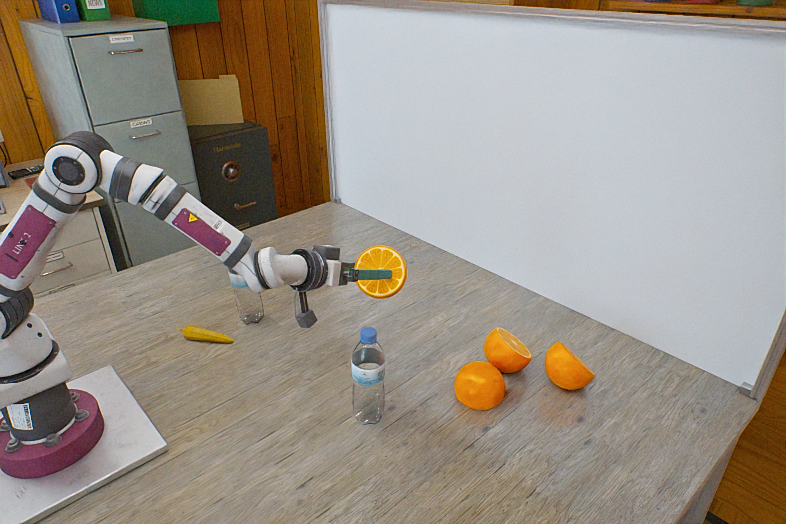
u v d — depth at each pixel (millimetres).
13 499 875
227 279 1504
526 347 1164
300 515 862
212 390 1116
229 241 771
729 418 1030
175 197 739
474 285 1459
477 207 1478
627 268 1204
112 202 2214
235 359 1202
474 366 1068
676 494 887
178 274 1532
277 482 918
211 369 1174
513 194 1371
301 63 3199
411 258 1595
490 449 973
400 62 1511
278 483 916
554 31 1146
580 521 847
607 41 1071
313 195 3596
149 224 2334
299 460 957
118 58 2028
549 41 1162
